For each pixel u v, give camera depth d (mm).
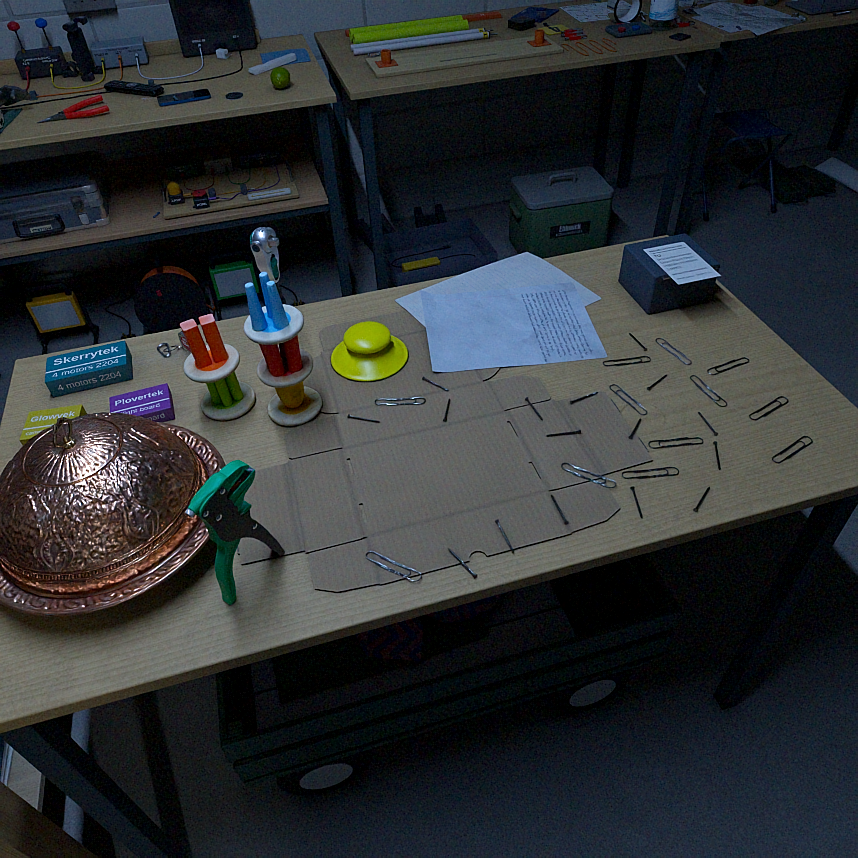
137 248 2791
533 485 912
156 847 1111
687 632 1582
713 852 1269
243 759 1151
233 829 1326
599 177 2670
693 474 919
